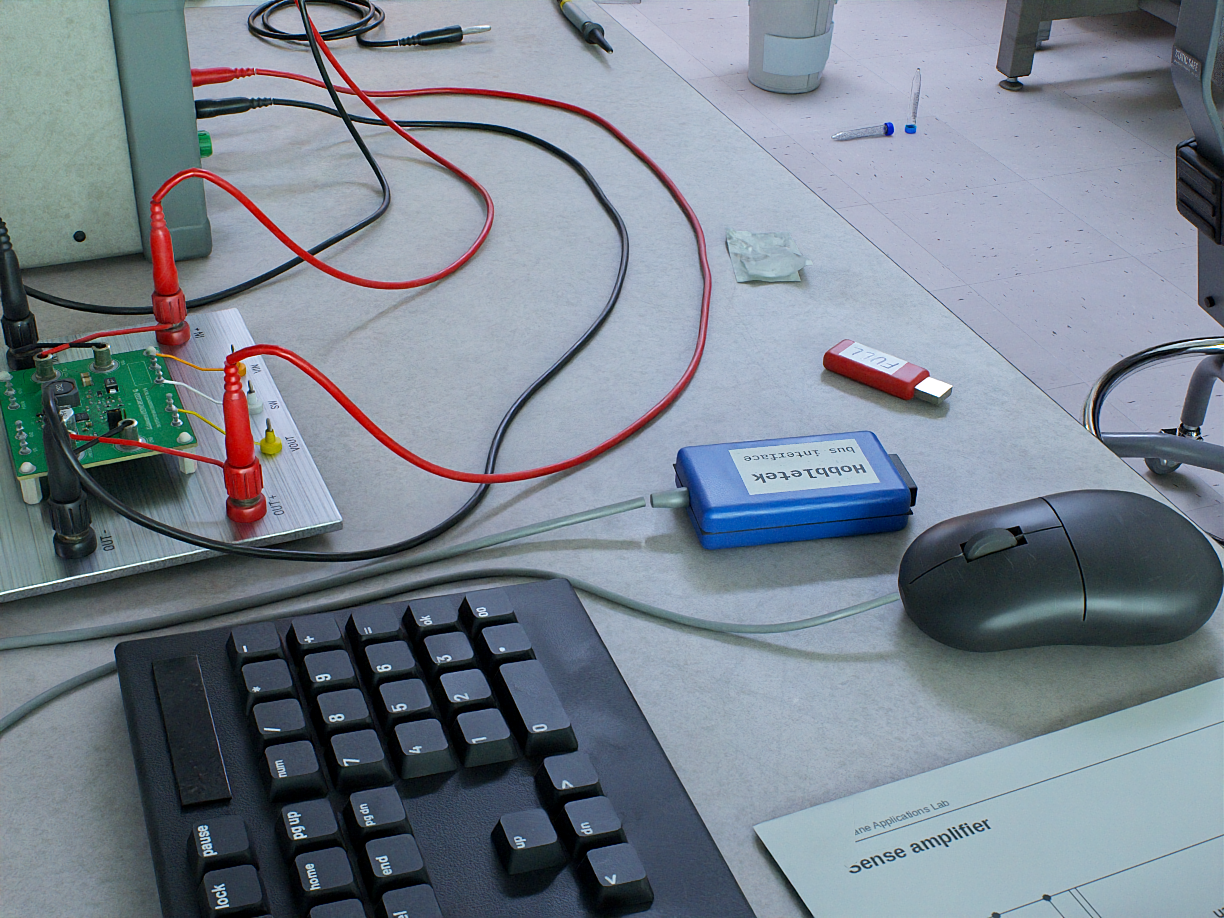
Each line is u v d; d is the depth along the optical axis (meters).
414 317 0.753
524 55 1.033
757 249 0.817
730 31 3.482
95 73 0.734
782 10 3.104
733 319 0.760
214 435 0.648
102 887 0.472
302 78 0.941
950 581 0.564
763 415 0.692
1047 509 0.576
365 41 1.035
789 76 3.177
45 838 0.487
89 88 0.736
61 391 0.634
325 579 0.586
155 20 0.725
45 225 0.761
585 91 0.986
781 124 3.072
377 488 0.640
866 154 2.968
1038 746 0.529
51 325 0.737
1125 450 1.842
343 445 0.664
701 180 0.886
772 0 3.103
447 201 0.855
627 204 0.858
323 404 0.689
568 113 0.957
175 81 0.742
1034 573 0.557
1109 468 0.667
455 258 0.802
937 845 0.492
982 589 0.558
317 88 0.978
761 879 0.482
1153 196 2.856
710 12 3.578
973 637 0.556
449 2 1.111
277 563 0.599
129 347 0.702
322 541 0.611
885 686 0.554
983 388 0.716
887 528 0.622
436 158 0.890
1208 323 2.482
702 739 0.530
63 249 0.770
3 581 0.569
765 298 0.778
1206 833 0.500
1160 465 2.127
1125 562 0.557
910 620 0.583
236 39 1.041
